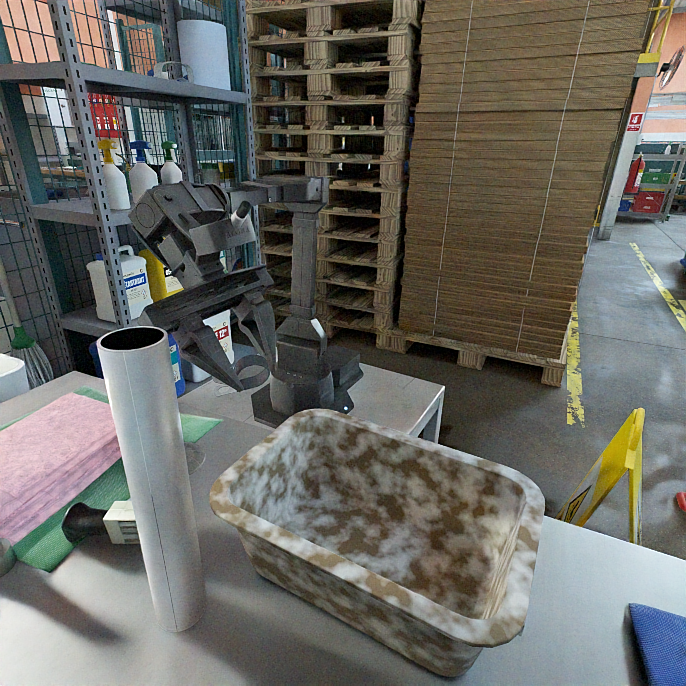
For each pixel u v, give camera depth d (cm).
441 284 258.0
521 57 204.7
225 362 45.6
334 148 259.9
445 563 42.1
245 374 104.7
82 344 201.0
